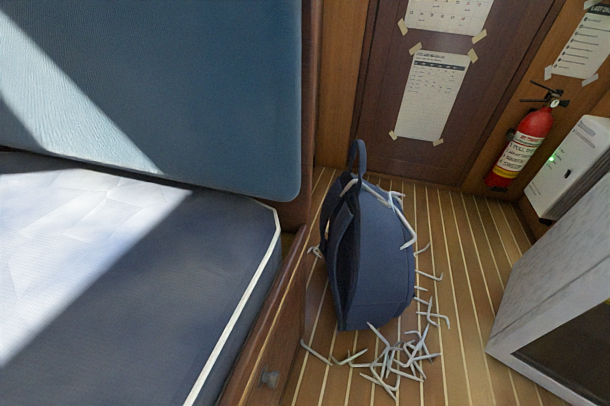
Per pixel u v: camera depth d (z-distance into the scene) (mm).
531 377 632
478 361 675
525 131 936
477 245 999
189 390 184
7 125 304
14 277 227
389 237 479
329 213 561
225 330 217
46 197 303
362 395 594
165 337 203
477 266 919
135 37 206
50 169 342
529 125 920
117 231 276
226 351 223
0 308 206
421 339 689
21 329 197
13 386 171
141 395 174
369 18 869
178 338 203
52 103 269
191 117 247
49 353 187
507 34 829
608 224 487
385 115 1081
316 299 762
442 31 853
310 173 319
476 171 1175
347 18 883
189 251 266
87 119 274
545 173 964
